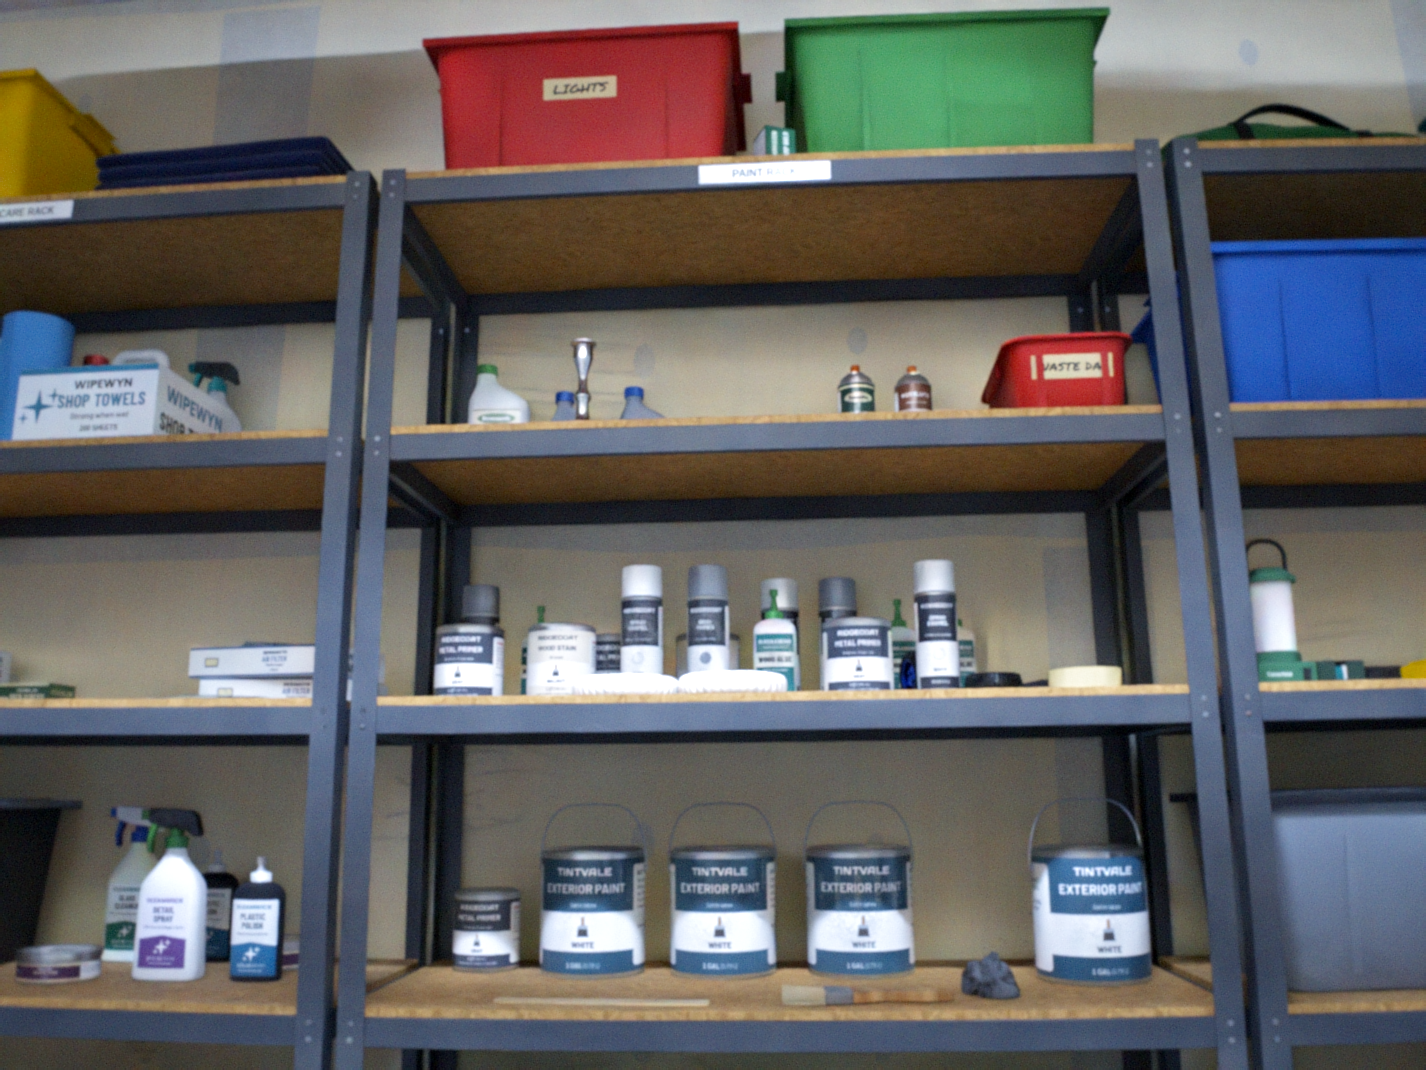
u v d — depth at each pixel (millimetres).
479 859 2023
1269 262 1724
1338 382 1694
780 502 2086
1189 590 1571
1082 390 1710
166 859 1764
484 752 2061
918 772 2006
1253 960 1473
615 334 2212
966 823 1982
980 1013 1480
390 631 2119
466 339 2211
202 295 2196
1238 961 1467
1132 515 2057
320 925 1552
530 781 2045
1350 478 1993
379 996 1613
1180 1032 1457
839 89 1838
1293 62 2244
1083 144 1726
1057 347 1722
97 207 1812
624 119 1855
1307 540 2045
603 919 1777
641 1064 1934
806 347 2182
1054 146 1728
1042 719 1551
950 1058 1904
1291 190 1834
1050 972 1675
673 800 2023
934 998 1541
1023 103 1816
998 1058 1899
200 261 2053
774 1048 1486
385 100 2355
